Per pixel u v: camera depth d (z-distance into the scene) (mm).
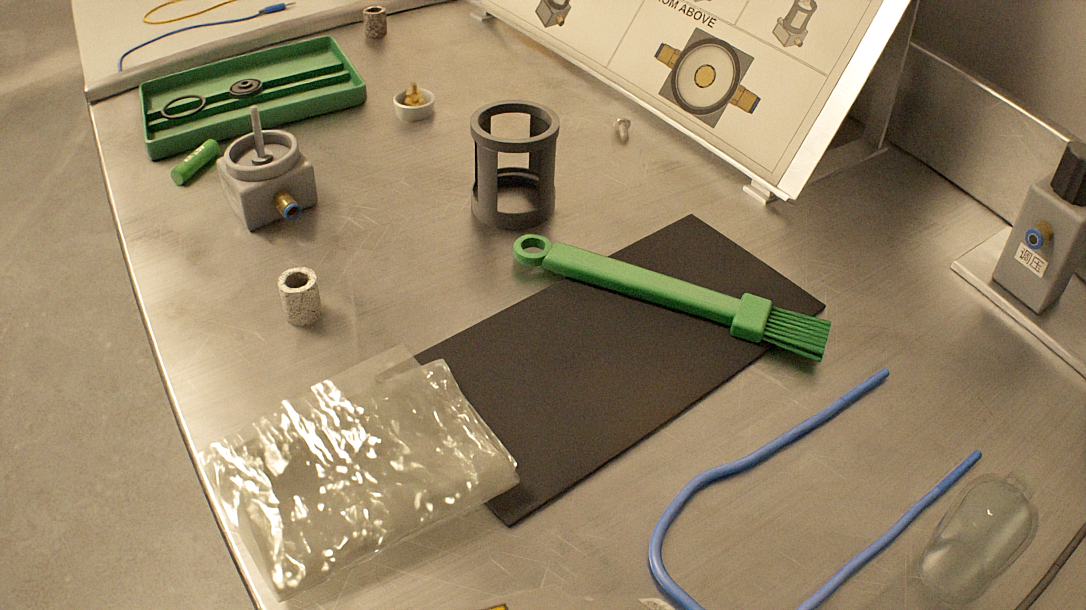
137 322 1657
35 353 1561
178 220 555
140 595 1171
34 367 1530
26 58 2773
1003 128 576
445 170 612
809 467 417
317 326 481
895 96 663
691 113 651
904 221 595
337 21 810
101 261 1808
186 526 1288
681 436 432
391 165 615
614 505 397
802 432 430
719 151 618
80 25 1036
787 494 404
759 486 408
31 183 2065
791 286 523
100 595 1157
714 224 576
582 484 406
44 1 3313
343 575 358
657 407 442
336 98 666
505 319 488
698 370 463
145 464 1377
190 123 656
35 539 1216
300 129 653
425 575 362
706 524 390
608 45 716
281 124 657
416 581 359
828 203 605
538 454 414
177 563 1229
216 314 484
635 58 694
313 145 634
